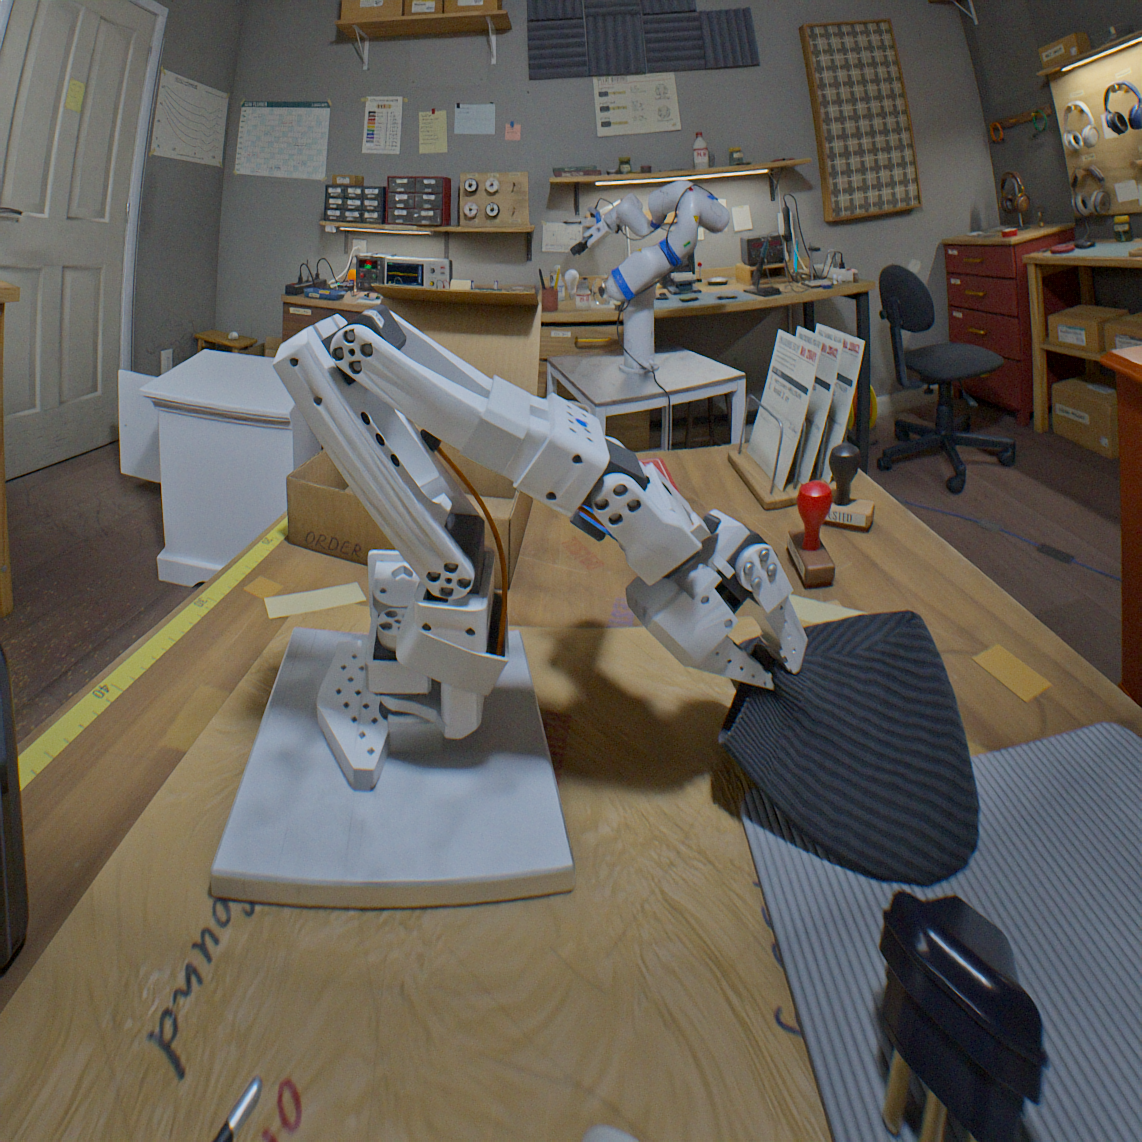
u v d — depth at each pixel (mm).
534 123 2532
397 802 101
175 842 74
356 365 200
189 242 2358
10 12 1477
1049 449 957
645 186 2329
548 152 2471
